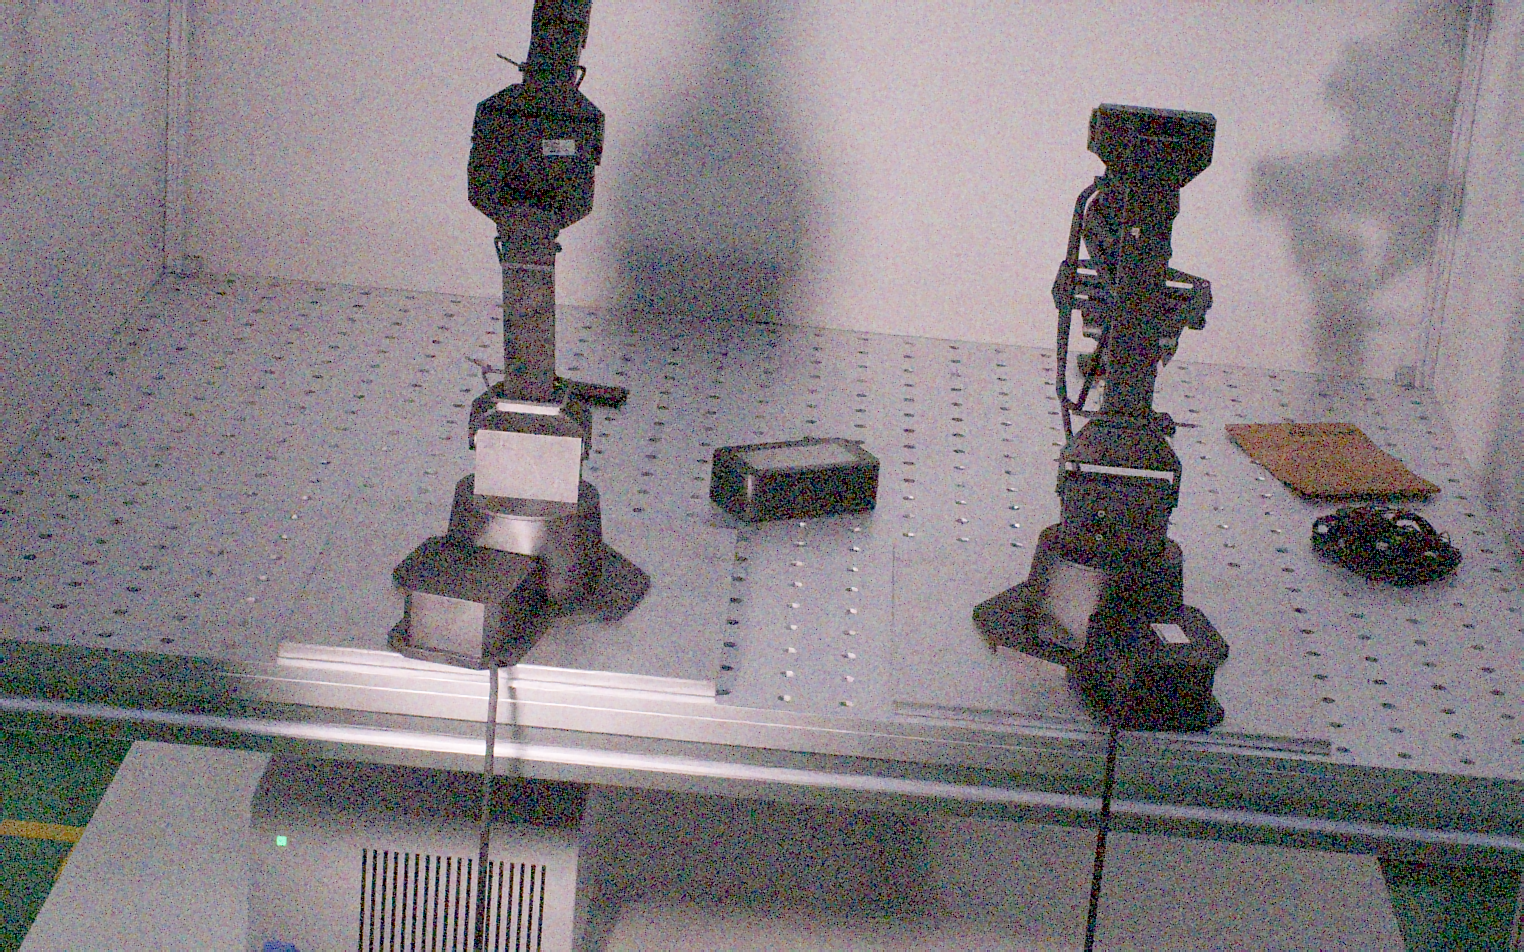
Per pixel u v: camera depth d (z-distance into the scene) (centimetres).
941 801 265.1
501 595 262.1
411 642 262.9
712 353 351.0
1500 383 324.5
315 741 265.8
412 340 346.6
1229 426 338.6
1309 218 356.7
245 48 355.8
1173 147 267.3
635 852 348.2
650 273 362.0
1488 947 397.2
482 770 266.0
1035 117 354.4
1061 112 354.1
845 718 261.9
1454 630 291.2
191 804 350.4
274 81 356.8
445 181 359.6
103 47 323.3
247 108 357.9
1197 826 264.8
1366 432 343.7
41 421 311.4
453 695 262.9
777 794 265.5
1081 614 272.3
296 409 322.3
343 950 311.7
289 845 308.4
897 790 265.2
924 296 361.4
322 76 356.4
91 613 269.2
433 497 301.9
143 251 350.8
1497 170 335.4
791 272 361.2
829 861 350.0
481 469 275.0
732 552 290.9
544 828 306.7
